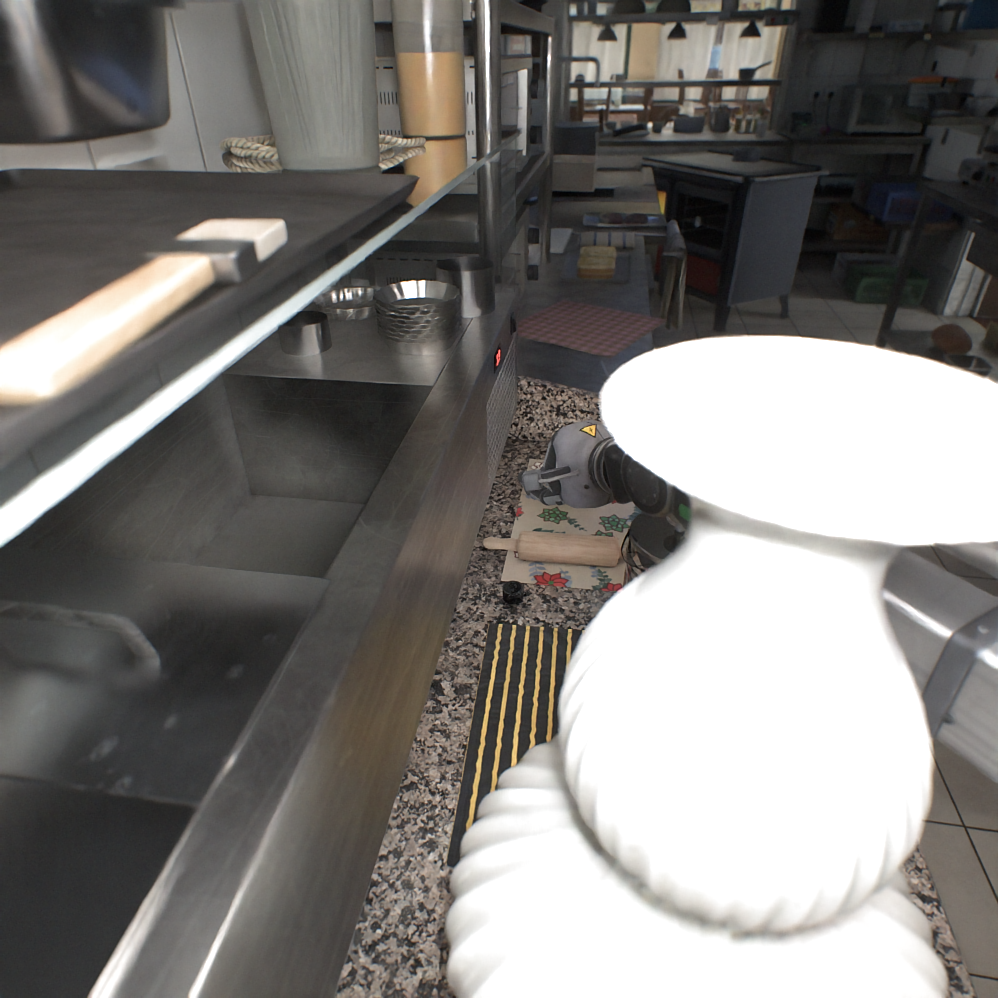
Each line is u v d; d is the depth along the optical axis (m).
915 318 4.249
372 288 0.967
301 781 0.336
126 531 0.626
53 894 0.281
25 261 0.335
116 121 0.379
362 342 0.835
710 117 5.379
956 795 1.543
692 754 0.252
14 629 0.411
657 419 0.260
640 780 0.263
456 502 0.669
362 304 0.957
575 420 1.229
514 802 0.433
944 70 4.548
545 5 5.061
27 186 0.522
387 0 0.985
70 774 0.327
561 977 0.341
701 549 0.254
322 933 0.384
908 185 4.356
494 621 0.861
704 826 0.251
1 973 0.257
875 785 0.246
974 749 0.391
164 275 0.255
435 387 0.718
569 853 0.376
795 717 0.242
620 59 9.831
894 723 0.255
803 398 0.282
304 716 0.361
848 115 4.802
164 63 0.414
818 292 4.735
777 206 3.840
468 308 0.902
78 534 0.568
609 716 0.278
